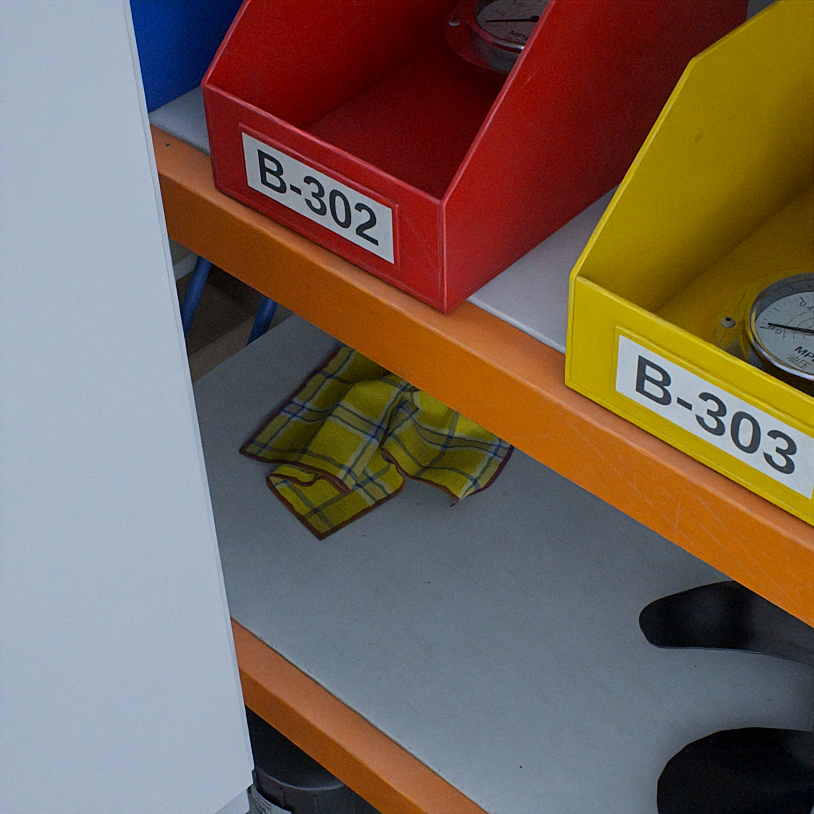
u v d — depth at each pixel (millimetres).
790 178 778
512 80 701
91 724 697
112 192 557
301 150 754
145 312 597
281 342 1346
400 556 1177
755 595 1112
